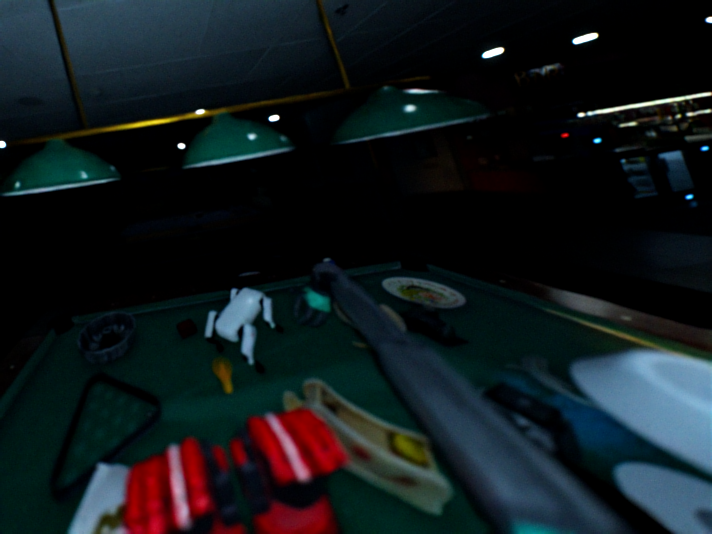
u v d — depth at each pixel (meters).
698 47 3.113
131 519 0.315
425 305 0.820
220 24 1.338
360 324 0.460
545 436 0.425
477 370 0.632
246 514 0.439
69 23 1.139
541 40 2.506
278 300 1.096
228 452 0.539
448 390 0.279
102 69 1.626
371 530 0.397
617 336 0.663
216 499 0.378
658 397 0.330
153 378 0.775
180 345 0.907
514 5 1.666
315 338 0.833
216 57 1.722
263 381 0.701
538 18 1.945
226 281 1.299
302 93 3.067
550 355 0.641
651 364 0.353
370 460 0.444
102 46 1.365
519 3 1.649
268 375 0.718
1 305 2.782
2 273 3.660
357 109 0.712
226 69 1.955
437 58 2.544
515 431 0.247
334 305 0.922
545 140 2.825
